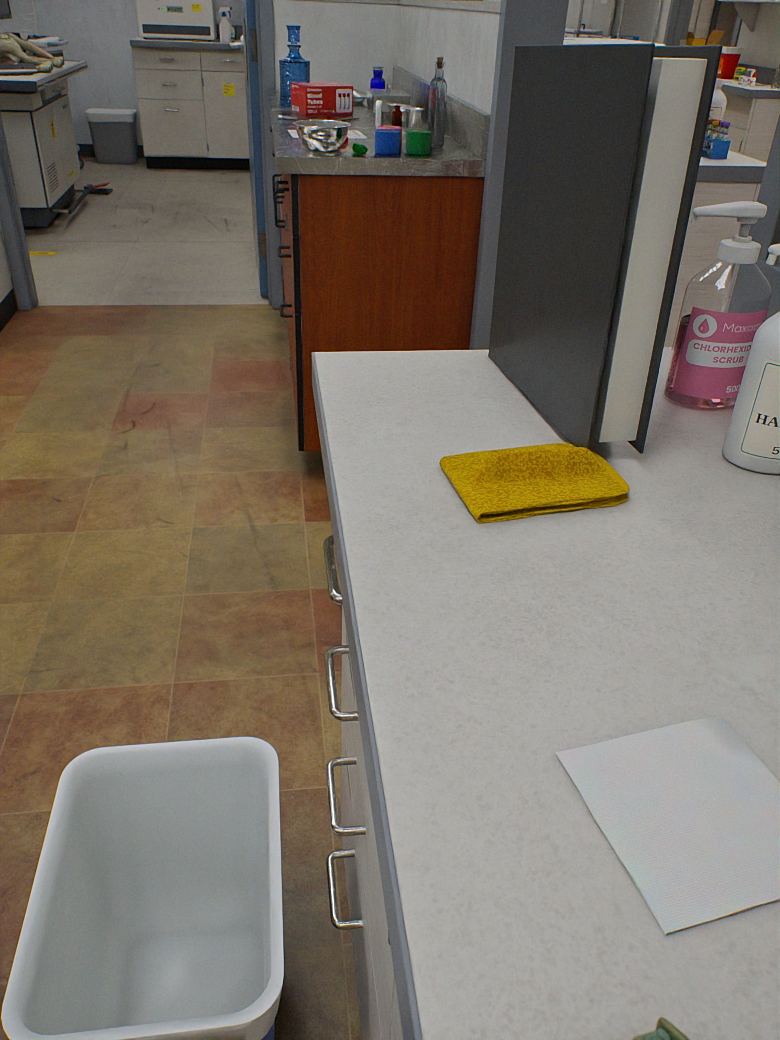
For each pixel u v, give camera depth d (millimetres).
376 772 415
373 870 806
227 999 1190
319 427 802
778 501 660
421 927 346
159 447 2627
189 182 6267
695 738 438
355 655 500
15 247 3532
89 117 6572
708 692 472
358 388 821
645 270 624
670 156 585
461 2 2261
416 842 381
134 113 6685
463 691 465
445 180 2065
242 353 3338
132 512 2295
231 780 1134
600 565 575
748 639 513
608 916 353
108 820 1133
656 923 351
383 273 2170
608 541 602
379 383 834
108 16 6529
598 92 611
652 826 389
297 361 2271
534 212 747
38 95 4626
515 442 732
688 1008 322
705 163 2121
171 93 6349
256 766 1114
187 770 1113
